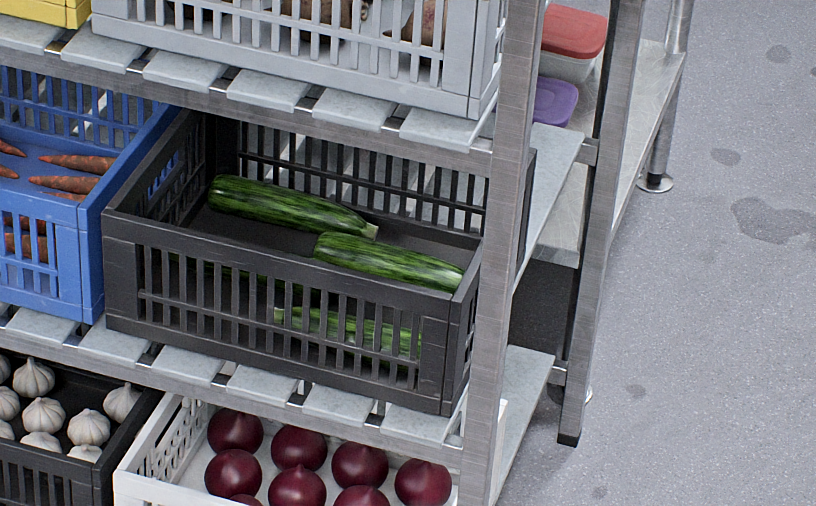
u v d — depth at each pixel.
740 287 3.164
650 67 3.171
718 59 3.722
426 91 1.856
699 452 2.848
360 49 1.941
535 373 2.752
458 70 1.832
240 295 2.228
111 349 2.162
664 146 3.319
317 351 2.158
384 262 2.230
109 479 2.348
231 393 2.130
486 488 2.095
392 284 2.007
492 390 2.004
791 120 3.566
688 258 3.218
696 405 2.929
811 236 3.286
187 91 1.915
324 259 2.245
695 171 3.419
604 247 2.619
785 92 3.641
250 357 2.126
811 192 3.388
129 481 2.303
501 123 1.814
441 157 1.864
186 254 2.070
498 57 1.897
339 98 1.894
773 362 3.019
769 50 3.758
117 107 2.543
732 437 2.877
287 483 2.447
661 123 3.291
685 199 3.350
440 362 2.045
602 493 2.769
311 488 2.449
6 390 2.592
